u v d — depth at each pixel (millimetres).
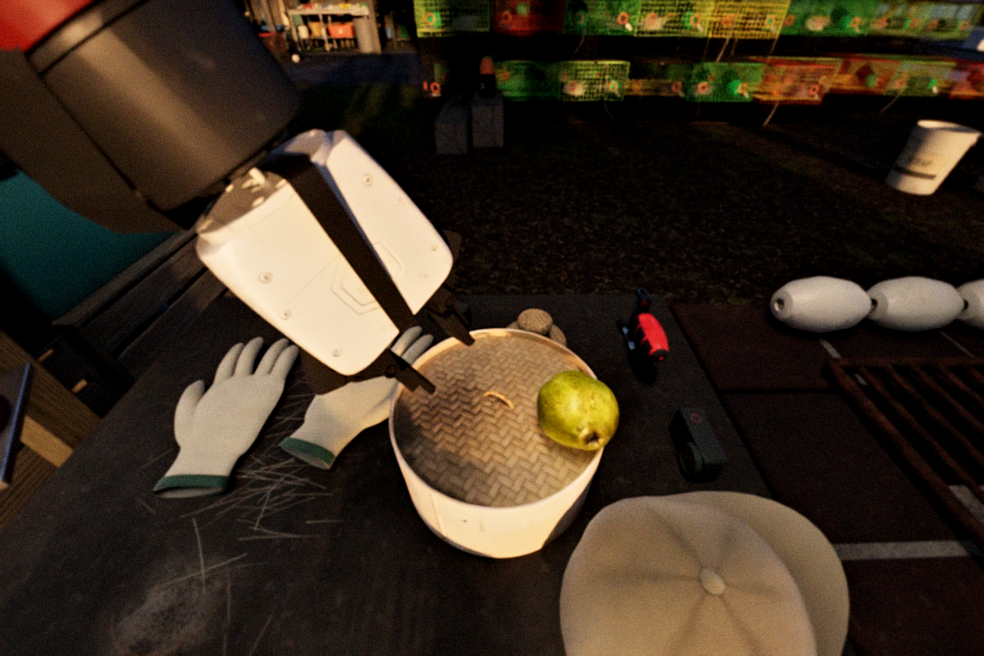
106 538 365
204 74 122
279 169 159
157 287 1056
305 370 225
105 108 113
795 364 549
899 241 1875
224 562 350
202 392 487
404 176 2559
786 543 337
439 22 3124
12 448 428
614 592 268
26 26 97
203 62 121
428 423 352
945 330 608
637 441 449
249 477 415
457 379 391
